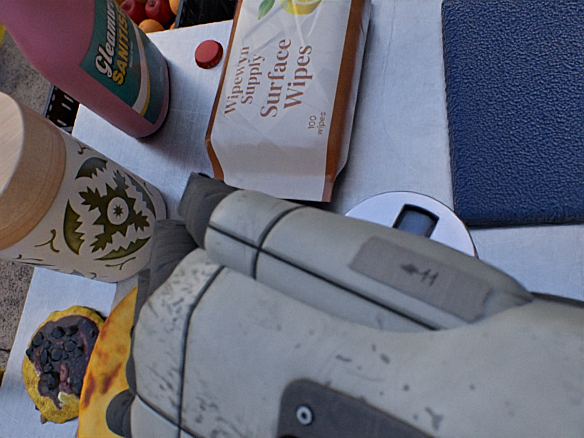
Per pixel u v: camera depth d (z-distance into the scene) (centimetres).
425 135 30.8
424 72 32.3
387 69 33.4
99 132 42.3
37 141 24.8
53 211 26.1
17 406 35.9
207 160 36.8
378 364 6.5
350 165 32.1
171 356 8.3
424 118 31.2
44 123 26.3
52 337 34.6
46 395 33.4
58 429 33.9
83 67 30.8
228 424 7.6
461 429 5.6
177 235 12.3
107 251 31.2
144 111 36.9
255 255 7.9
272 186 31.1
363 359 6.6
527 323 6.0
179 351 8.2
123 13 36.1
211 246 8.5
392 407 6.1
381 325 6.8
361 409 6.2
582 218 25.5
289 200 33.0
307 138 28.2
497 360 5.9
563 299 7.0
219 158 31.9
